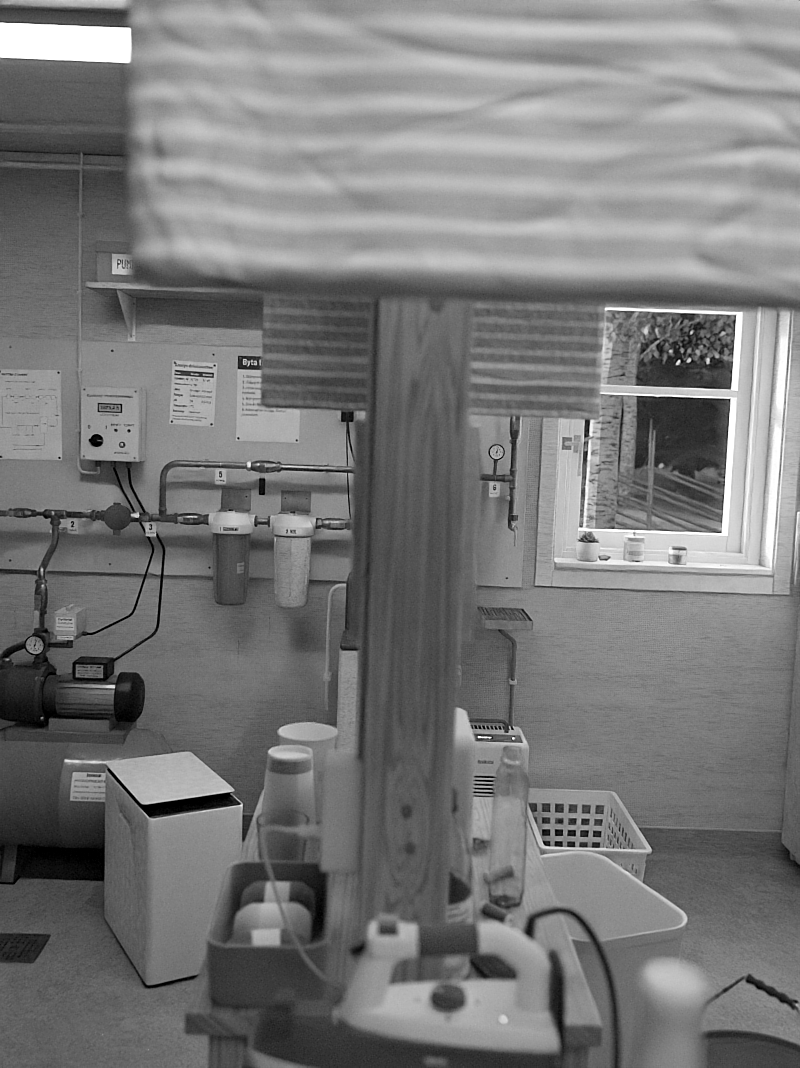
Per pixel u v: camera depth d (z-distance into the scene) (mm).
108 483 3481
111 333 3449
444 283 600
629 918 2245
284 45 596
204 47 586
